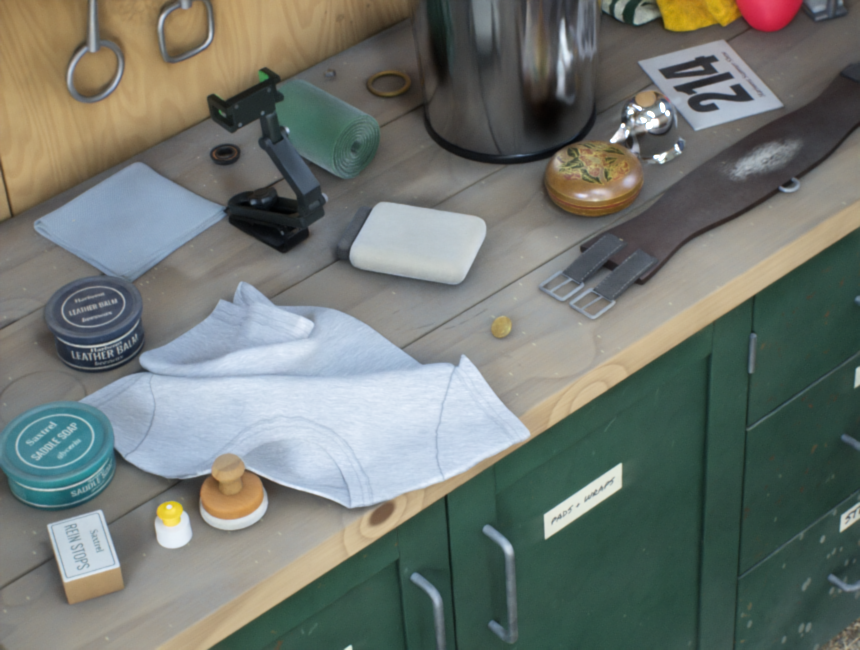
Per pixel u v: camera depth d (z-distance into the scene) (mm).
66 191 2301
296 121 2270
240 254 2197
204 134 2369
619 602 2324
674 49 2443
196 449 1965
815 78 2380
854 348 2397
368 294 2134
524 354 2049
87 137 2295
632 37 2468
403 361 2041
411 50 2475
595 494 2182
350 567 1948
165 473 1926
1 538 1899
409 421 1970
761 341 2252
